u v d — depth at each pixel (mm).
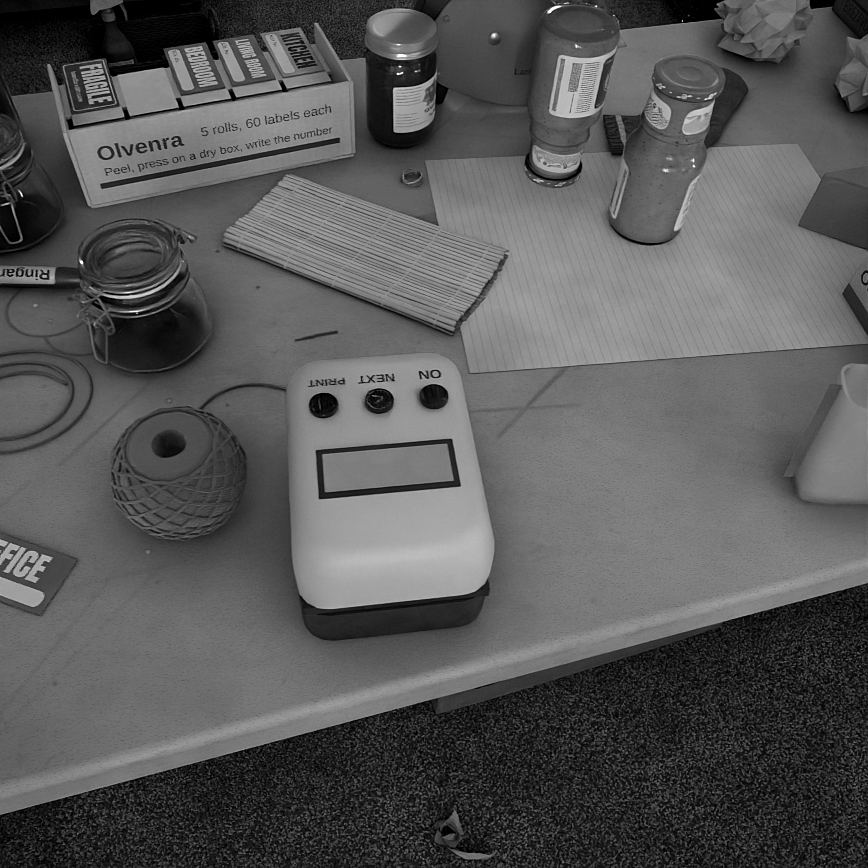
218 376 692
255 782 1201
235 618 566
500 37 876
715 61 1026
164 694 533
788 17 975
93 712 524
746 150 915
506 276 779
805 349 739
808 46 1057
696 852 1170
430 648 559
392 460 512
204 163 819
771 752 1256
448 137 907
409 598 516
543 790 1210
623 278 784
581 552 608
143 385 683
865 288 747
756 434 680
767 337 745
